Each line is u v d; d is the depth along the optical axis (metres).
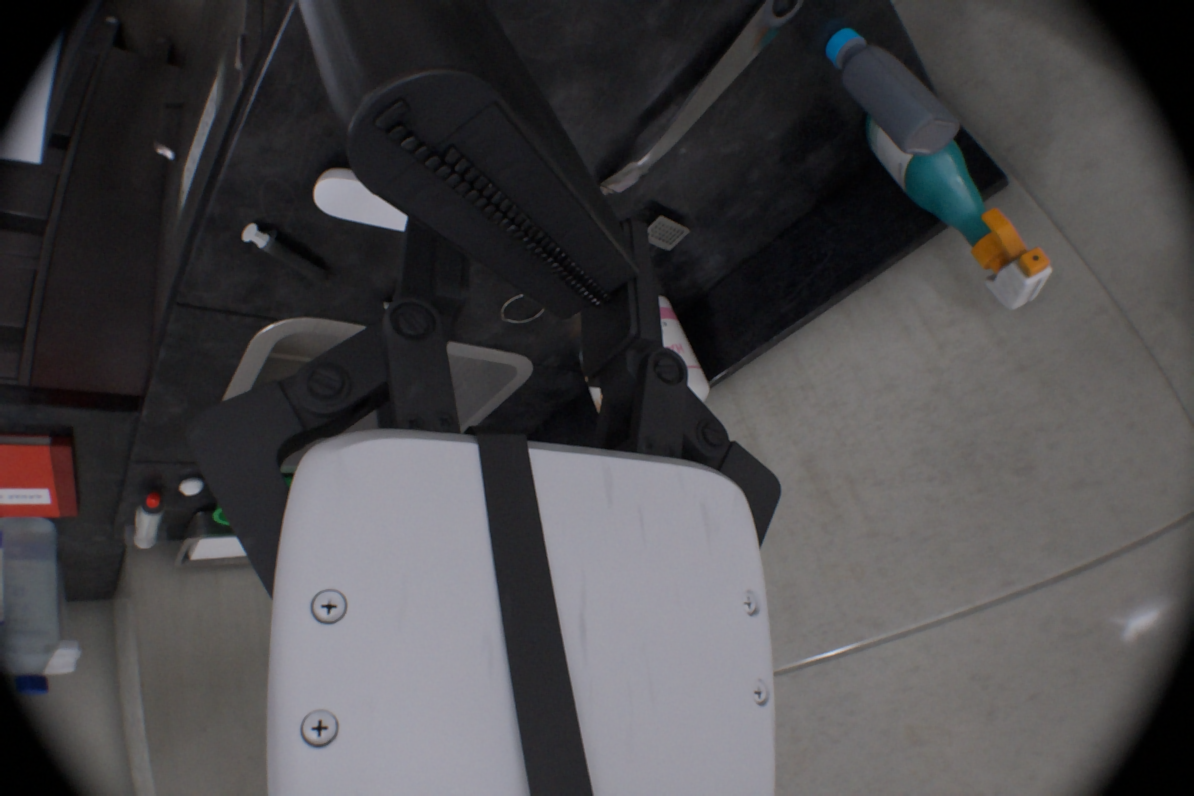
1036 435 0.468
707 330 0.696
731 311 0.674
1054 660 0.438
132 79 0.797
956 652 0.496
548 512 0.104
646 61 0.388
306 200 0.398
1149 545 0.397
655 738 0.094
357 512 0.091
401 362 0.112
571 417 0.851
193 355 0.496
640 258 0.149
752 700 0.108
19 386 0.491
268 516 0.098
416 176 0.083
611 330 0.150
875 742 0.536
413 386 0.111
